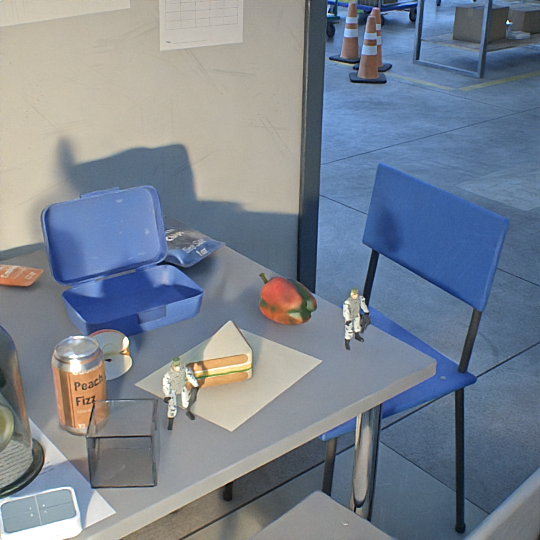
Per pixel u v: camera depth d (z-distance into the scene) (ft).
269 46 6.171
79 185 5.540
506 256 10.997
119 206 4.675
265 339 4.281
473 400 7.974
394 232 6.095
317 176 6.922
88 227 4.592
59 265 4.529
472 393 8.082
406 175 5.961
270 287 4.345
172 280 4.761
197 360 3.814
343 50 22.255
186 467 3.359
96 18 5.200
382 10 26.944
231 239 6.600
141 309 4.536
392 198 6.092
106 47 5.315
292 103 6.516
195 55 5.776
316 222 7.110
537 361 8.627
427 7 31.607
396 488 6.818
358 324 4.238
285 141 6.609
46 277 4.905
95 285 4.549
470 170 14.175
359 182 13.547
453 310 9.617
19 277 4.763
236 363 3.869
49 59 5.094
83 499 3.175
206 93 5.950
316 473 6.978
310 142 6.732
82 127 5.404
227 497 6.642
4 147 5.104
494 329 9.226
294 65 6.393
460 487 6.158
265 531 4.310
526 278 10.404
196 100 5.915
